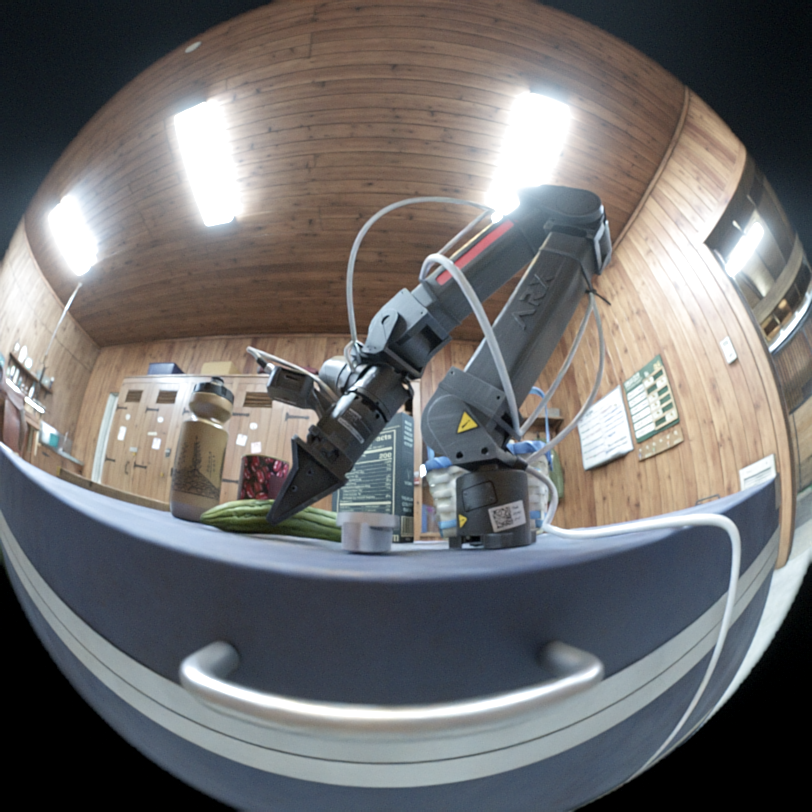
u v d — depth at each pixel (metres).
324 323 3.550
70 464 2.355
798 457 1.166
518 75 0.910
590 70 0.620
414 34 0.665
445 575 0.094
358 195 2.001
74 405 2.828
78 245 1.482
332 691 0.072
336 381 0.362
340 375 0.361
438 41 0.721
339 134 1.472
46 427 2.074
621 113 0.895
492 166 1.704
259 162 1.580
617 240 2.091
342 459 0.257
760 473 0.773
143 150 0.997
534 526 0.354
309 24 0.445
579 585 0.094
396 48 0.796
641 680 0.071
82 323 2.721
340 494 0.480
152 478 2.297
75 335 2.667
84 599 0.059
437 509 0.416
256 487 0.379
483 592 0.092
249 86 0.898
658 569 0.097
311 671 0.074
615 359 2.390
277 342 3.656
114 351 3.428
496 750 0.061
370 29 0.602
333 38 0.649
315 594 0.086
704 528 0.106
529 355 0.244
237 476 2.425
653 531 0.124
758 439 0.829
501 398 0.235
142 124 0.713
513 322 0.256
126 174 1.120
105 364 3.325
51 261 1.334
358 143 1.559
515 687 0.076
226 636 0.074
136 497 0.722
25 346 1.343
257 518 0.249
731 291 0.951
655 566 0.098
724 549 0.101
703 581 0.093
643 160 1.220
